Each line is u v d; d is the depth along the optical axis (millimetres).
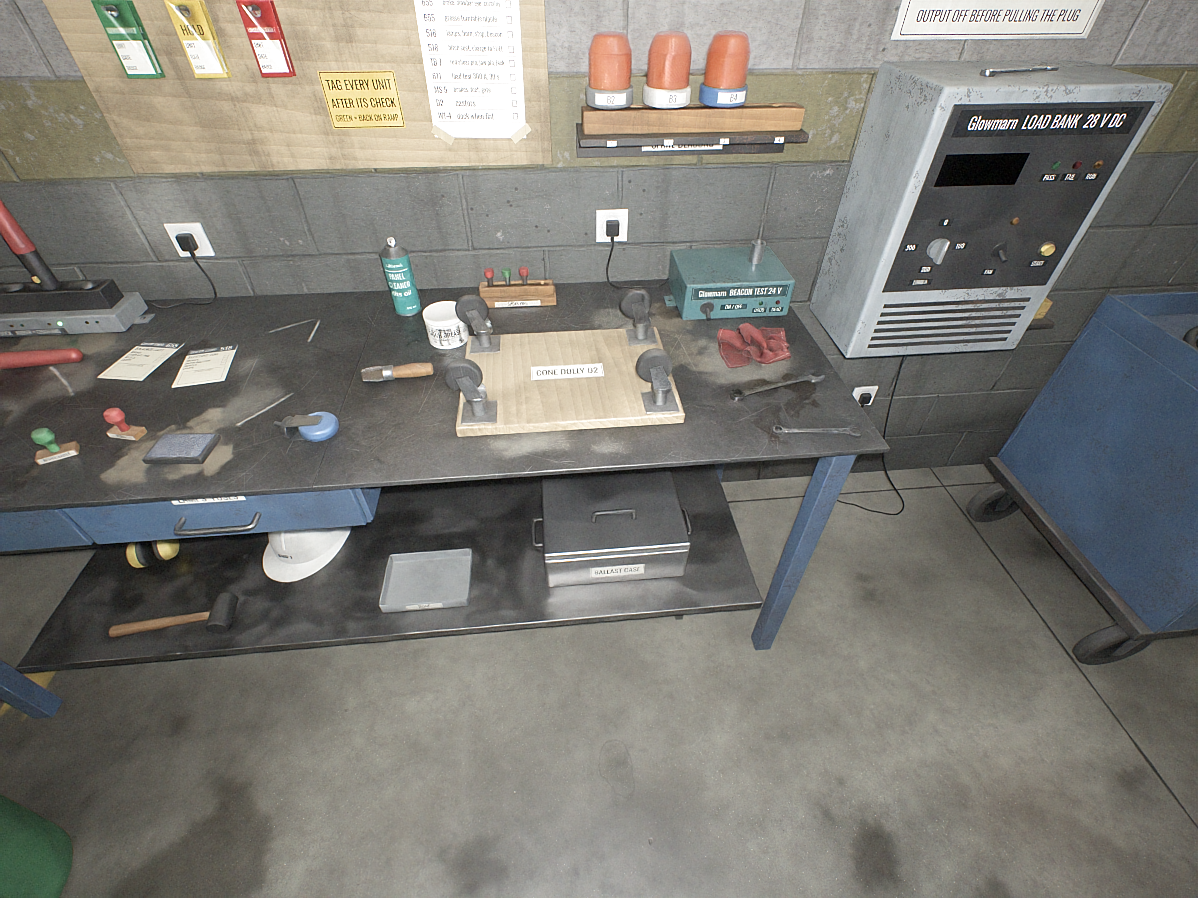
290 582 1676
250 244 1436
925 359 1925
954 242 1321
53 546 1099
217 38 1121
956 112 1125
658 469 2034
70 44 1117
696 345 1362
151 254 1431
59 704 1600
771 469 2235
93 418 1147
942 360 1936
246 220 1396
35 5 1089
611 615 1605
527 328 1413
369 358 1311
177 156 1268
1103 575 1609
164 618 1553
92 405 1178
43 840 1263
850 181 1451
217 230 1405
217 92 1195
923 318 1465
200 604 1620
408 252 1496
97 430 1120
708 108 1241
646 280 1607
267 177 1339
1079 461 1660
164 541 1689
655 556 1614
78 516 1051
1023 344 1929
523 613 1607
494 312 1469
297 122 1247
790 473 2263
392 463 1058
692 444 1103
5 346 1337
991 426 2193
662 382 1103
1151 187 1580
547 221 1474
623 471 2025
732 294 1405
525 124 1294
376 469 1047
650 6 1187
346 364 1293
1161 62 1361
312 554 1712
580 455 1078
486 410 1129
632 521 1650
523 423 1109
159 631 1558
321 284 1527
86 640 1537
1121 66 1361
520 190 1414
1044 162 1213
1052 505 1761
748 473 2238
